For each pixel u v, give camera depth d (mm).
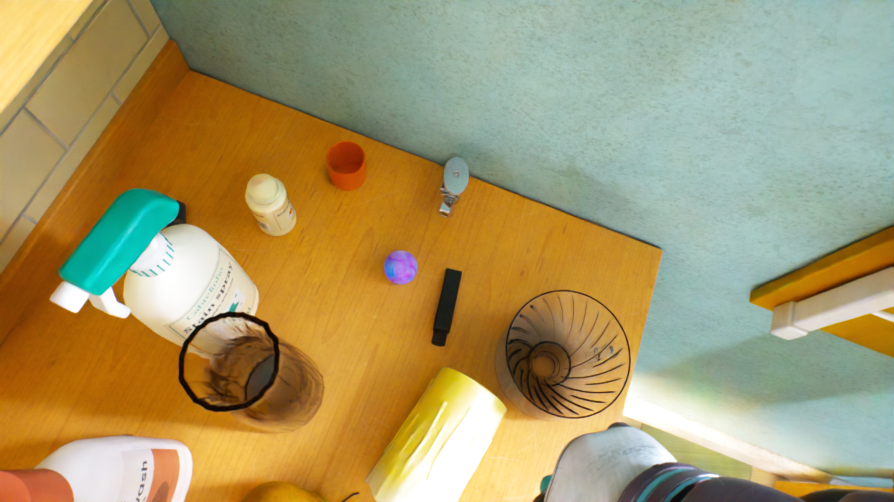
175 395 561
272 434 557
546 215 668
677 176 538
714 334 841
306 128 679
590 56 443
